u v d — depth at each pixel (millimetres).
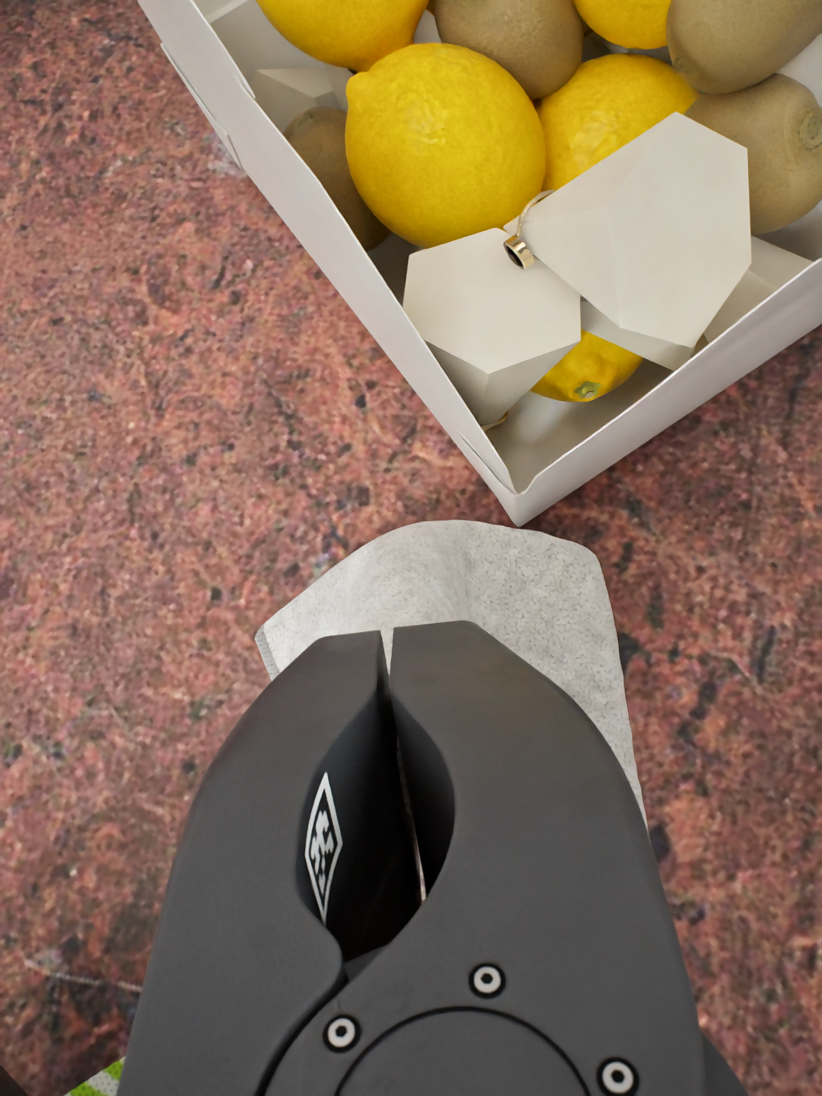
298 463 353
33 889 312
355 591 283
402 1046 100
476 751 137
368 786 159
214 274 384
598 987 103
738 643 316
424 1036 101
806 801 298
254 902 118
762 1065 276
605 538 332
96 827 317
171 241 391
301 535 343
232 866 123
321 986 107
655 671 315
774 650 314
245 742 147
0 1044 298
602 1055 97
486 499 341
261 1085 100
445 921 112
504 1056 98
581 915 110
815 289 272
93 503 356
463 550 311
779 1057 276
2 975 305
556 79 309
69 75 426
